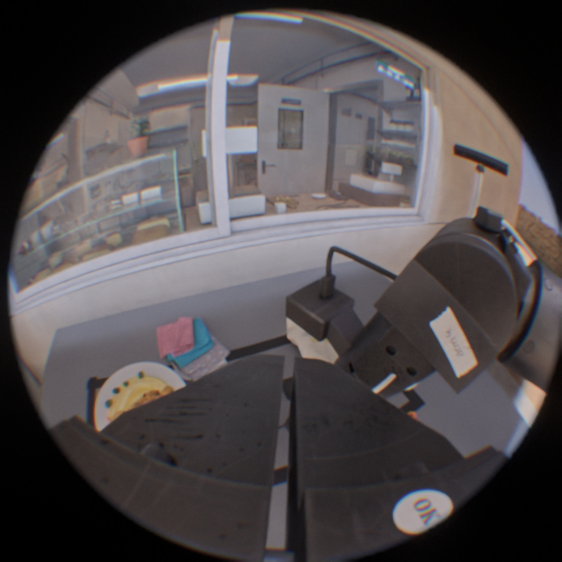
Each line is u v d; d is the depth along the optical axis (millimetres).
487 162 313
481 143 1020
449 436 333
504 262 54
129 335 574
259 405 51
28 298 449
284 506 257
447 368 71
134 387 413
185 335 567
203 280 814
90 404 354
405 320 82
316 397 57
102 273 637
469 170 1118
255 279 911
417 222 1194
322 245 957
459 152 374
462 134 901
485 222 69
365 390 62
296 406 51
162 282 742
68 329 544
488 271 55
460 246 61
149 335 584
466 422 348
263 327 639
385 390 131
